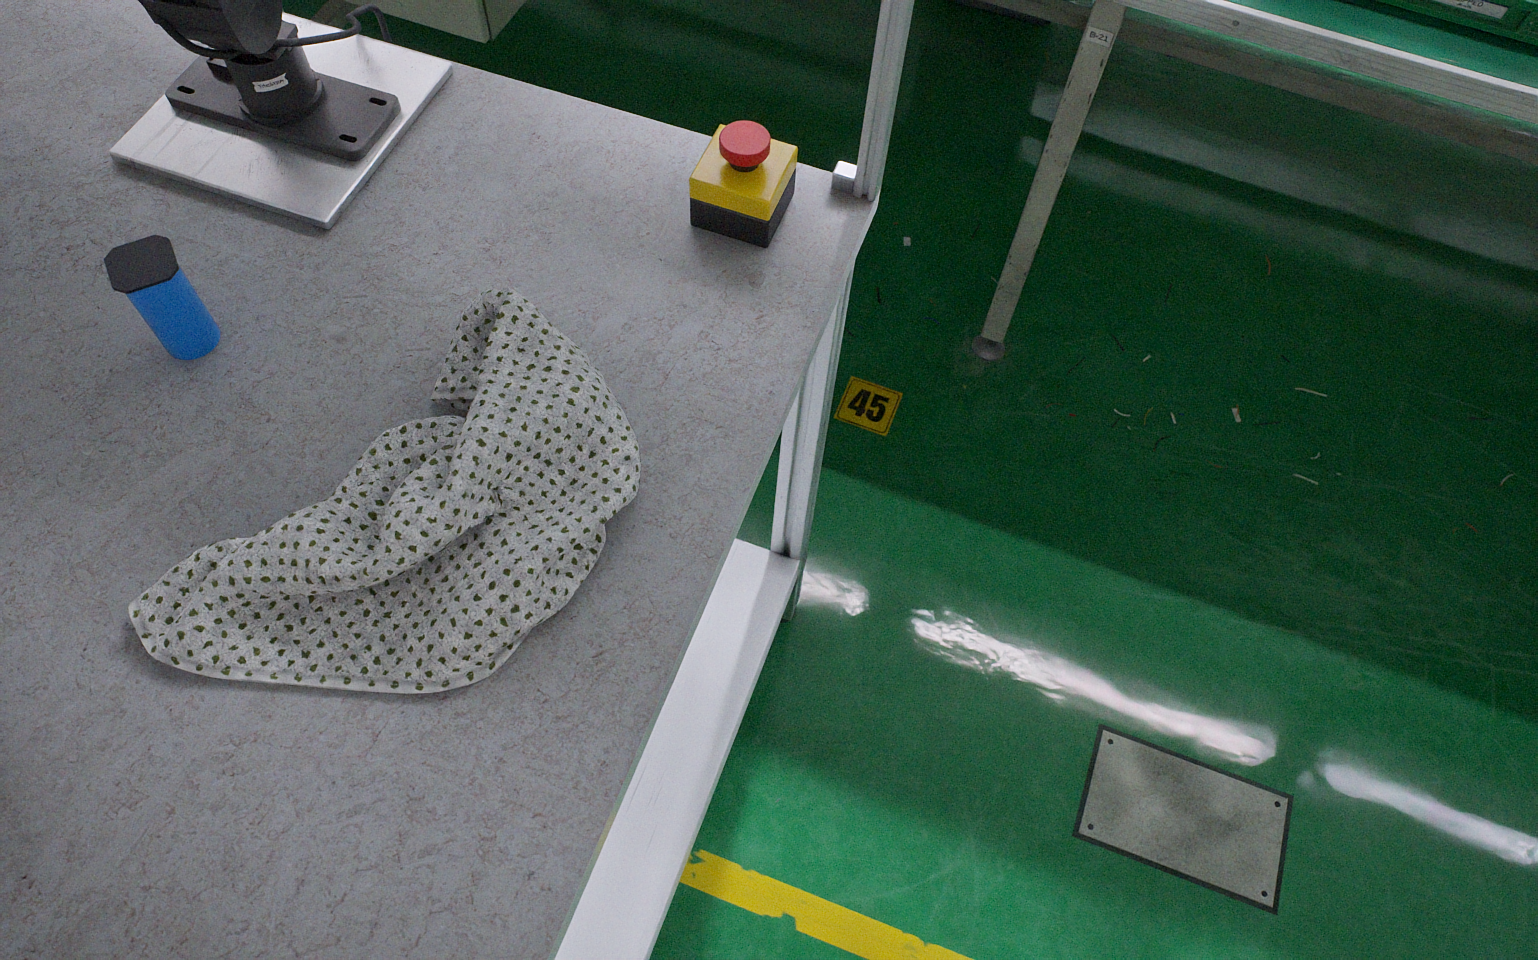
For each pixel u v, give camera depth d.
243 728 0.666
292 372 0.799
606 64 2.270
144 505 0.738
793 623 1.665
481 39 1.750
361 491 0.721
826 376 1.089
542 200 0.896
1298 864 1.523
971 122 2.242
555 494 0.728
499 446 0.696
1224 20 1.219
